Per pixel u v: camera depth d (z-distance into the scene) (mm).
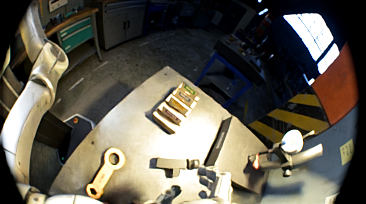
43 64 69
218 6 4774
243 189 241
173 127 277
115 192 172
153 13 2131
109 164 187
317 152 79
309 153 106
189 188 235
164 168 246
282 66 3679
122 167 212
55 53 99
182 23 2806
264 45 5868
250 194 260
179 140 297
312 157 92
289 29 3383
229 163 246
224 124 351
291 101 479
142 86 344
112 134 242
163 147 273
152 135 280
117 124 259
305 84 4625
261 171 262
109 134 239
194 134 321
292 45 4013
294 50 4112
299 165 189
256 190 219
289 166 155
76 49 1060
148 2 1299
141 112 301
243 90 1152
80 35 688
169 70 422
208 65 1216
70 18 401
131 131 265
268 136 568
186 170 260
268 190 262
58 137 401
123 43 1671
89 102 996
